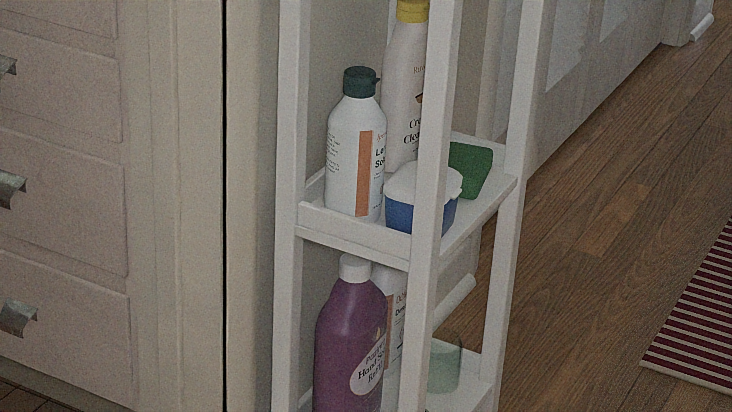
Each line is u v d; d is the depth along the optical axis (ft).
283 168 4.754
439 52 4.234
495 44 6.649
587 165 8.678
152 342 5.172
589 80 8.979
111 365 5.558
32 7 4.915
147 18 4.492
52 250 5.435
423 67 5.097
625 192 8.371
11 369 6.296
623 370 6.675
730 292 7.344
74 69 4.943
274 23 4.682
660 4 10.201
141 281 5.056
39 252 5.535
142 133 4.728
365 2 5.293
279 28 4.504
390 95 5.083
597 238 7.838
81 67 4.921
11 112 5.260
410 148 5.228
